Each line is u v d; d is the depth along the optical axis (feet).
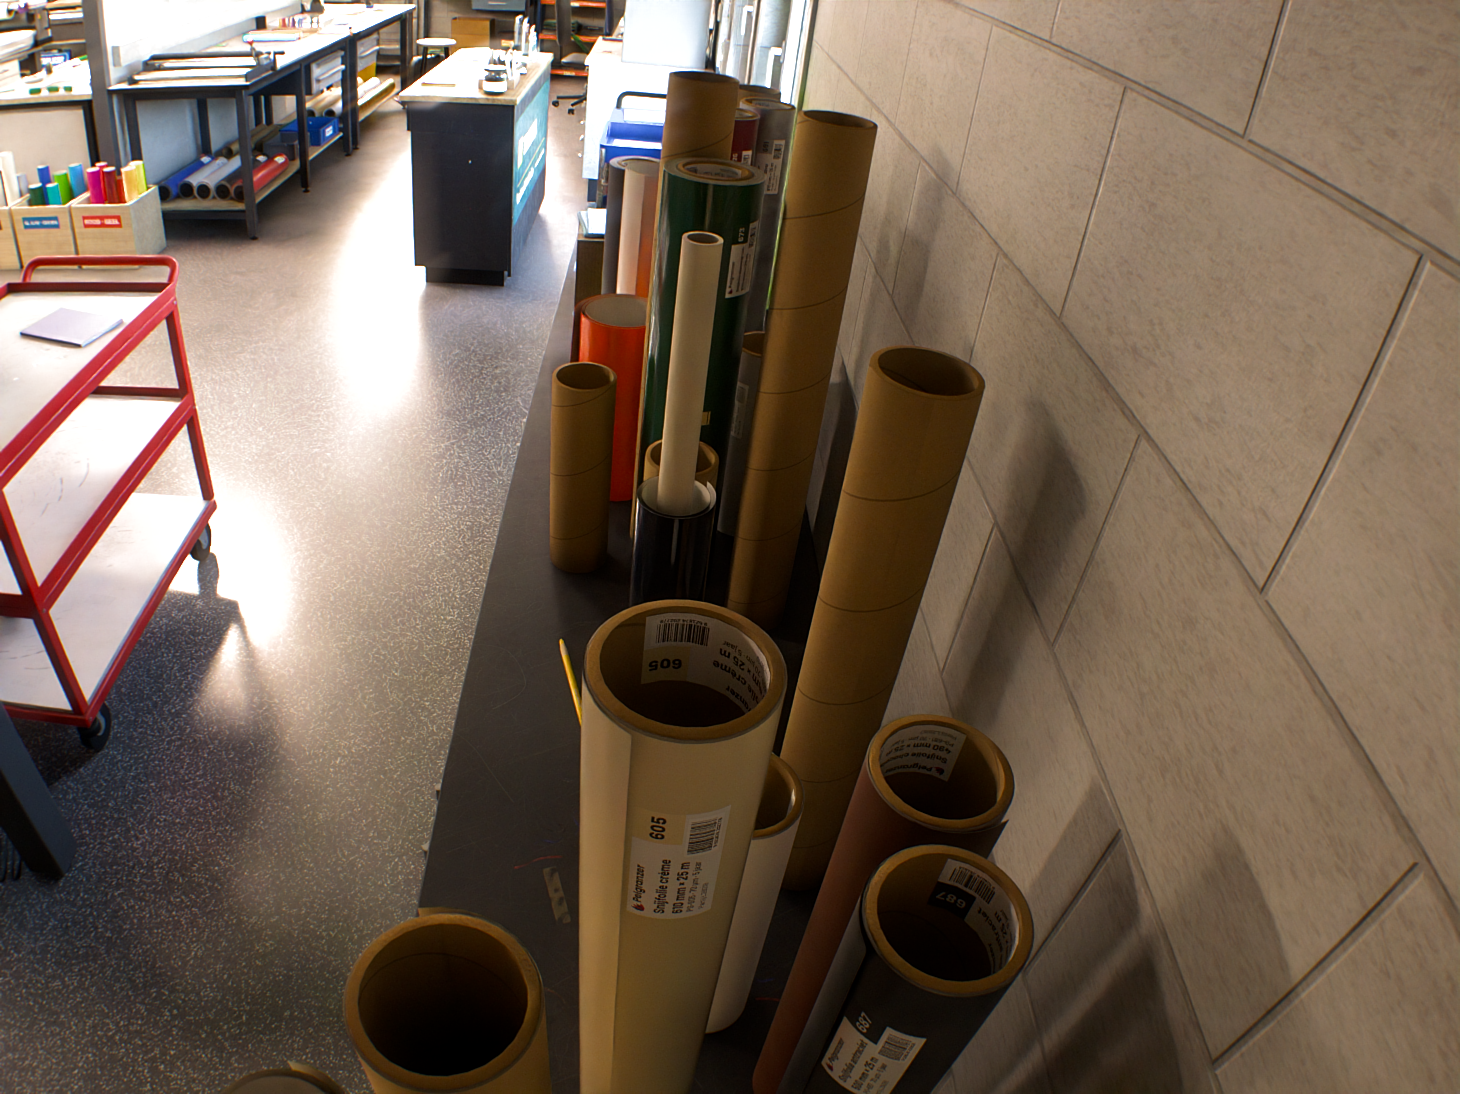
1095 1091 1.675
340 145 21.386
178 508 8.422
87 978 5.377
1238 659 1.426
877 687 2.715
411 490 10.319
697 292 2.866
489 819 3.418
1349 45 1.145
